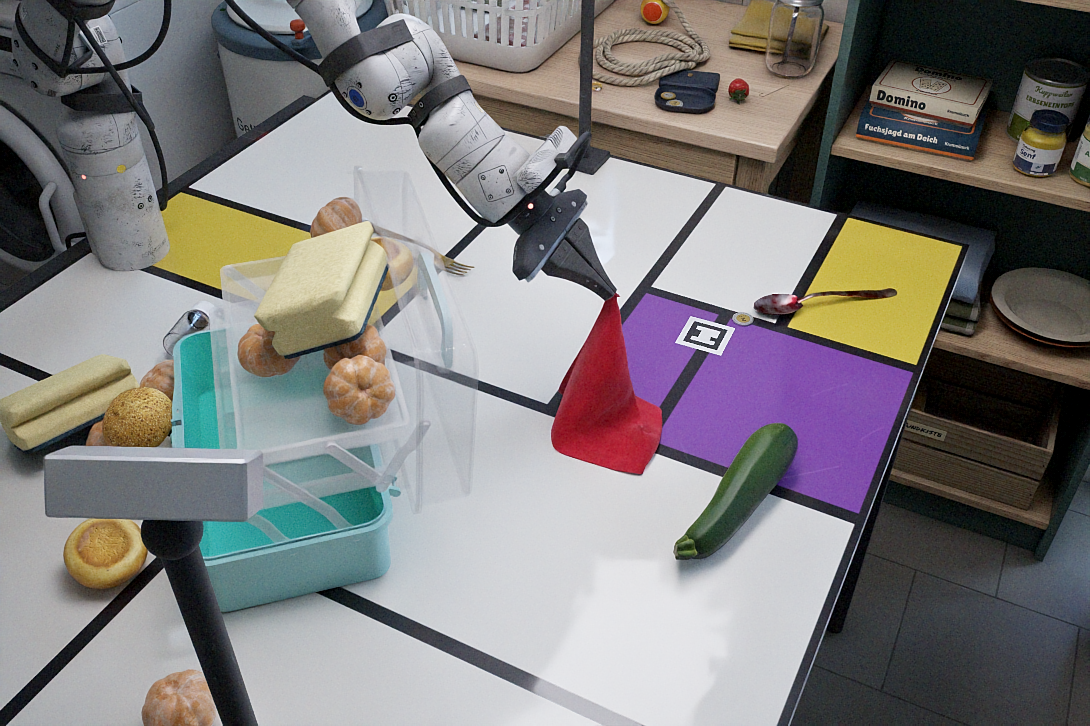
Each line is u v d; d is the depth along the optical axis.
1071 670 1.886
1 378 1.209
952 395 2.215
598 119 1.657
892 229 1.448
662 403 1.178
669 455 1.116
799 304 1.307
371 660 0.923
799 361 1.233
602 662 0.922
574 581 0.989
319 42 0.957
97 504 0.460
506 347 1.253
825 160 1.776
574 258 1.029
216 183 1.539
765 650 0.932
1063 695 1.848
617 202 1.501
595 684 0.905
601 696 0.897
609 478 1.090
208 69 2.333
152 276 1.362
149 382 1.142
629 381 1.121
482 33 1.703
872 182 2.041
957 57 1.832
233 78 2.079
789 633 0.945
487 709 0.887
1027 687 1.860
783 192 2.155
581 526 1.041
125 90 1.114
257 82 2.041
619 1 1.971
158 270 1.372
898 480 2.120
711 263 1.385
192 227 1.450
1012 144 1.760
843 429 1.146
